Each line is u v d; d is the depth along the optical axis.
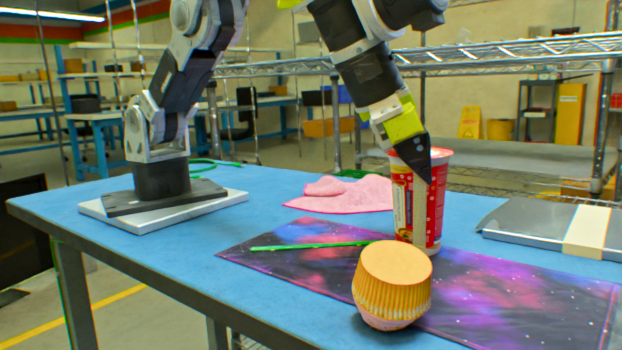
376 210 0.612
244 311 0.371
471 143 1.954
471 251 0.463
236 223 0.594
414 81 5.910
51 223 0.649
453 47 0.708
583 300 0.353
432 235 0.447
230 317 0.384
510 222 0.509
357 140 1.818
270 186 0.790
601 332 0.310
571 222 0.499
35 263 2.358
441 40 5.554
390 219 0.578
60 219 0.652
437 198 0.437
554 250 0.452
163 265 0.467
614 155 1.550
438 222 0.447
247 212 0.641
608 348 0.293
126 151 0.661
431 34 5.623
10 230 2.226
